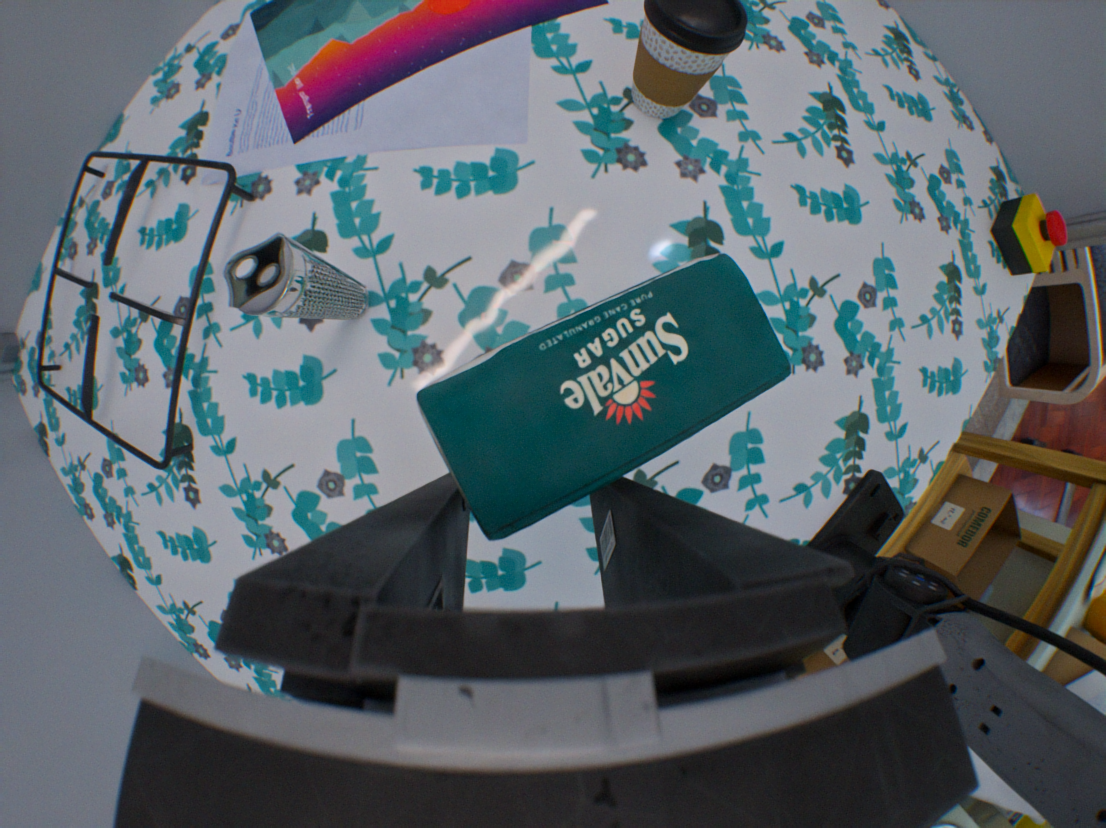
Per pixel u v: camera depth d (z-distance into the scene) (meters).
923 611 0.169
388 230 0.277
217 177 0.264
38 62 0.114
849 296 0.291
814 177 0.280
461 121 0.268
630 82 0.269
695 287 0.097
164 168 0.259
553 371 0.092
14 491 0.218
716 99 0.271
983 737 0.096
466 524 0.123
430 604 0.065
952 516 0.793
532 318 0.287
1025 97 0.194
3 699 0.097
